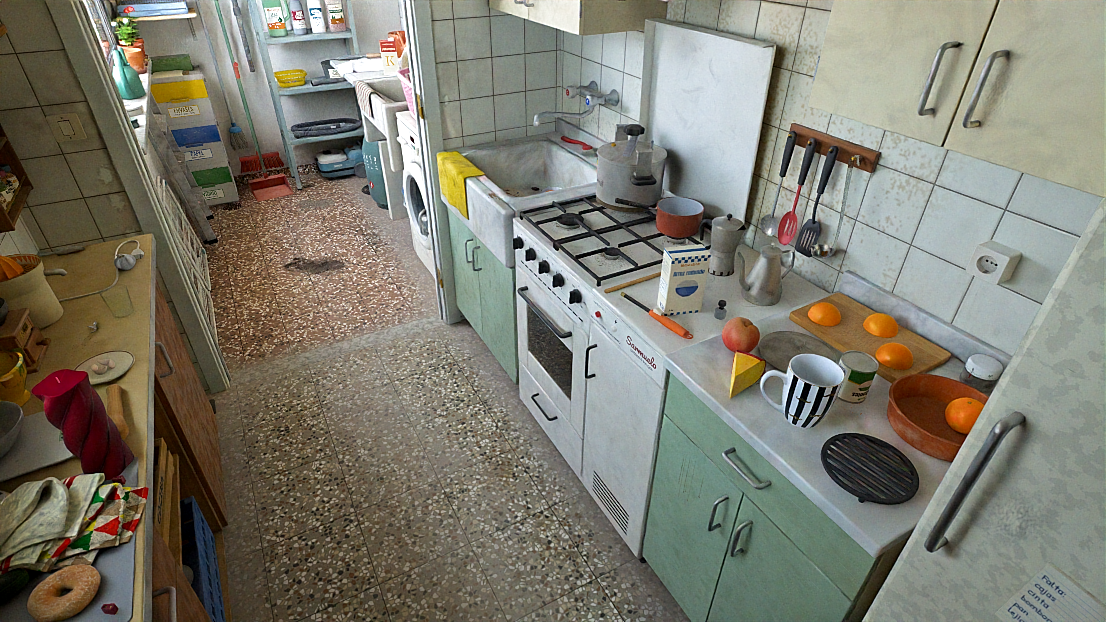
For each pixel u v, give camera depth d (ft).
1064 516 2.276
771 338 4.521
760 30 5.244
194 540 5.878
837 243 5.129
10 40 5.580
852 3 3.364
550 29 8.045
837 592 3.570
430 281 10.798
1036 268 3.849
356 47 13.280
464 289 8.895
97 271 5.430
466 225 7.752
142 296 5.084
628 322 4.911
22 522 3.011
